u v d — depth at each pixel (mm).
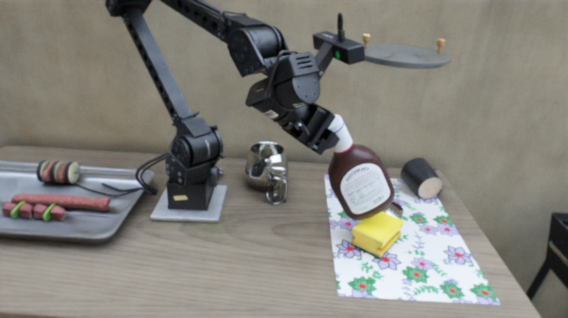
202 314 644
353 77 1079
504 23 1010
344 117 1129
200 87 1102
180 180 851
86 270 719
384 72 1071
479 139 1147
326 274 744
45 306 640
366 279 736
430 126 1134
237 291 693
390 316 661
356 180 752
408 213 946
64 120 1155
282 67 569
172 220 866
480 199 1231
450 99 1098
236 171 1093
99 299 660
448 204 995
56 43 1060
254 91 641
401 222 836
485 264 793
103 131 1167
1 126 1168
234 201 955
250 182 1002
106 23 1035
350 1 997
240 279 720
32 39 1057
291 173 1100
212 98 1115
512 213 1250
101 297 664
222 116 1137
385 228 813
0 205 882
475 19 1007
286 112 632
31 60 1082
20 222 830
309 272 747
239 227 862
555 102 1094
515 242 1297
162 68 858
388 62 754
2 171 1007
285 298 685
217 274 729
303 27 1027
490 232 1283
